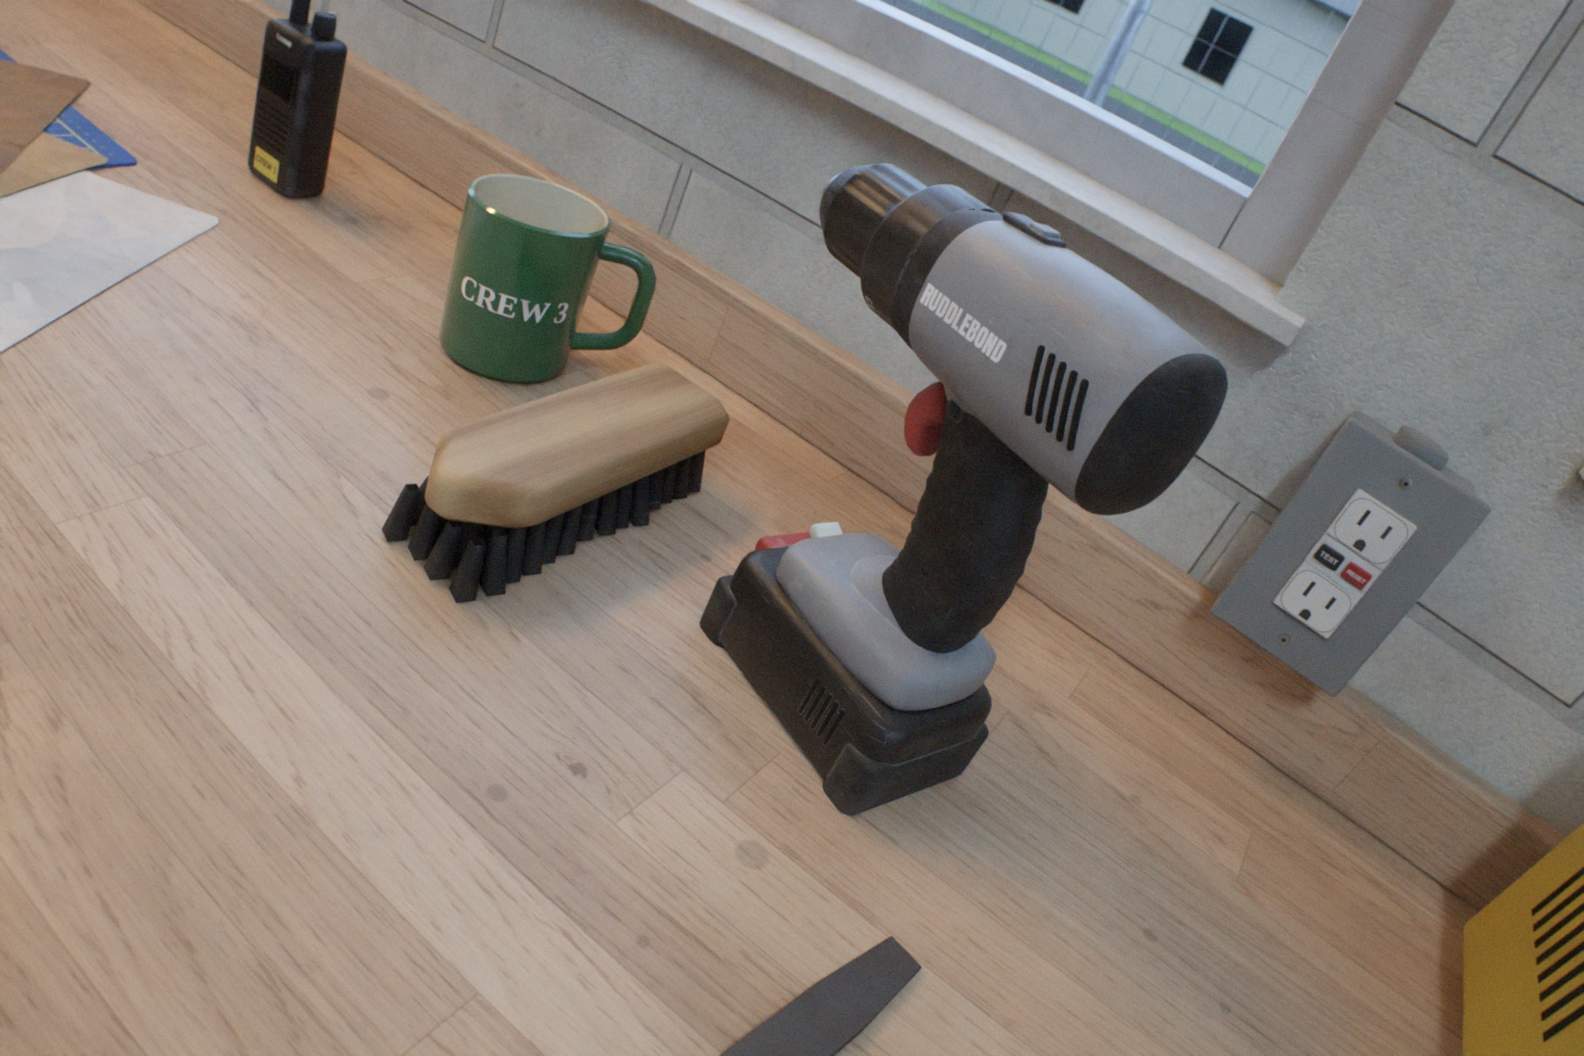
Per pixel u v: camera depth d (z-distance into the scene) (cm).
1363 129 50.5
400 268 65.4
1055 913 41.2
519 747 38.4
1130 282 53.9
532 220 60.2
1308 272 48.9
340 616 40.1
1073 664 56.6
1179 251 50.5
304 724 35.4
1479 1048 39.5
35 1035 24.0
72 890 27.4
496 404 56.5
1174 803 49.9
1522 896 44.4
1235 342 51.9
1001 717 50.5
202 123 73.4
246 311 54.9
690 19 60.1
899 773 41.4
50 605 34.9
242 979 27.5
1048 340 32.8
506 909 32.7
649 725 41.7
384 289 62.4
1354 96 50.2
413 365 56.7
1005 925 39.8
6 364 44.0
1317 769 54.3
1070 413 32.4
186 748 32.7
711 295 66.4
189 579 38.5
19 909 26.3
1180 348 31.4
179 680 34.7
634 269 58.5
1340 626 48.6
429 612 42.2
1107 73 259.3
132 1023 25.3
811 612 42.6
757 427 65.2
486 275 54.6
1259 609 50.7
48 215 55.2
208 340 51.5
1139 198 58.2
